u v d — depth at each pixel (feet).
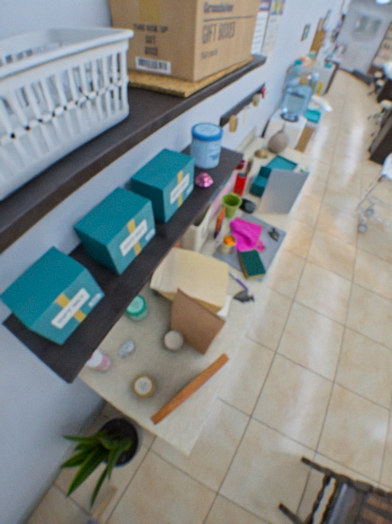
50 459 3.487
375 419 4.825
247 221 4.320
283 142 5.461
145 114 1.076
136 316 3.040
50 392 2.660
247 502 3.965
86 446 3.060
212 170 2.755
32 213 0.704
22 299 1.283
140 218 1.778
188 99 1.214
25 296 1.295
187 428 2.469
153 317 3.225
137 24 1.165
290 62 6.427
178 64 1.243
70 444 4.087
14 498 2.813
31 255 1.629
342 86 20.092
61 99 0.693
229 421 4.860
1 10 0.783
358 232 8.370
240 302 3.406
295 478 4.202
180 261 3.055
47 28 0.992
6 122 0.578
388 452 4.398
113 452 3.210
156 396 2.654
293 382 5.360
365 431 4.685
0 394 1.857
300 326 6.196
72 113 1.062
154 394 2.665
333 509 2.888
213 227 4.224
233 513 3.852
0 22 0.808
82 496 3.892
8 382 1.904
